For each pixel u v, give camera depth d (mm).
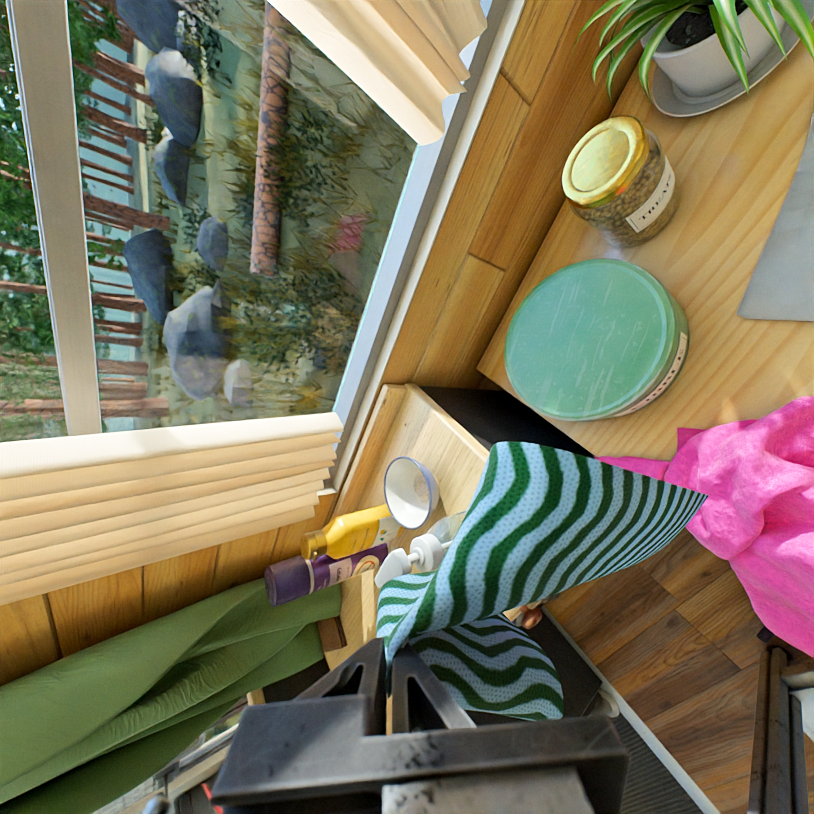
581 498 122
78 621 441
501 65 319
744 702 757
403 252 404
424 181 373
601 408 360
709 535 344
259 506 444
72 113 229
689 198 363
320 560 472
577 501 121
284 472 435
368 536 463
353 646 646
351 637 651
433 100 290
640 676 914
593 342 364
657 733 886
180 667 494
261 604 578
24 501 281
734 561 343
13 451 260
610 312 351
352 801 70
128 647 429
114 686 400
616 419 422
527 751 68
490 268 470
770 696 592
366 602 606
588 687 955
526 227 461
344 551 448
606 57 374
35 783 367
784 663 664
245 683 556
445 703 100
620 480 128
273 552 595
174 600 523
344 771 67
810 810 686
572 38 340
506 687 150
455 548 122
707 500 340
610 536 134
